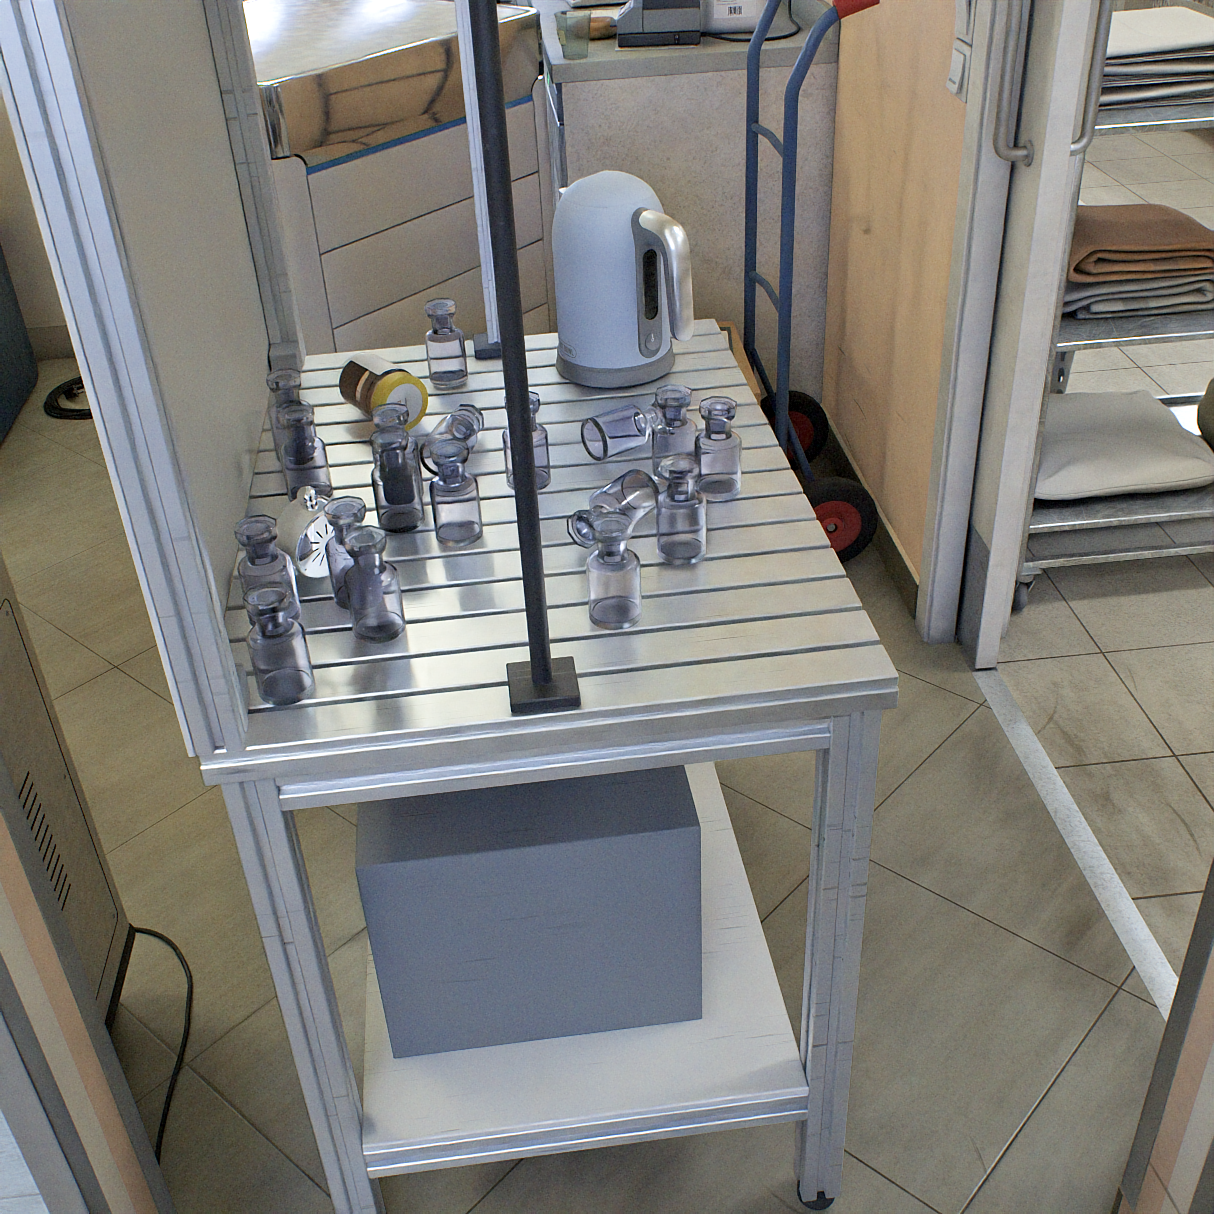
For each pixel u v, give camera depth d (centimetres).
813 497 268.6
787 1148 168.0
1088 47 197.2
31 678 159.7
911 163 239.8
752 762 229.3
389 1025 150.3
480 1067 152.0
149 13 124.9
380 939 142.8
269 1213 164.1
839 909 134.2
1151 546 259.1
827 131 289.0
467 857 137.8
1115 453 255.4
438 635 125.1
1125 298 238.9
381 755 114.3
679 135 286.5
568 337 168.3
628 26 282.2
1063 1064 176.2
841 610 126.1
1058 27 186.1
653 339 167.1
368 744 114.0
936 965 190.9
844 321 296.4
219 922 204.6
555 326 305.9
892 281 257.9
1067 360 294.6
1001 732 232.7
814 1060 145.2
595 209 158.3
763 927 198.4
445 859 137.6
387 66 245.2
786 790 223.0
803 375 320.0
